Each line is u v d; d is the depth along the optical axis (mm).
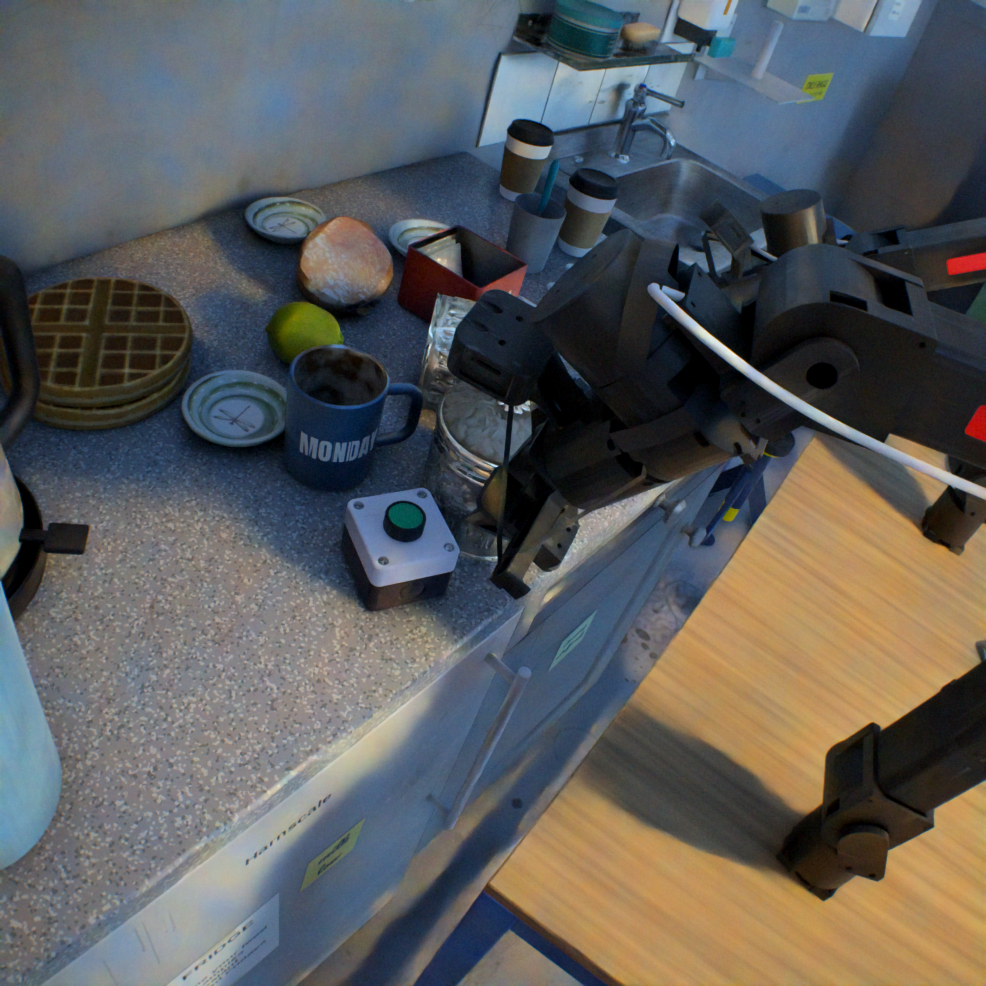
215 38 806
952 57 2741
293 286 895
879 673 785
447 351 735
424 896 1344
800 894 601
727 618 788
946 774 481
